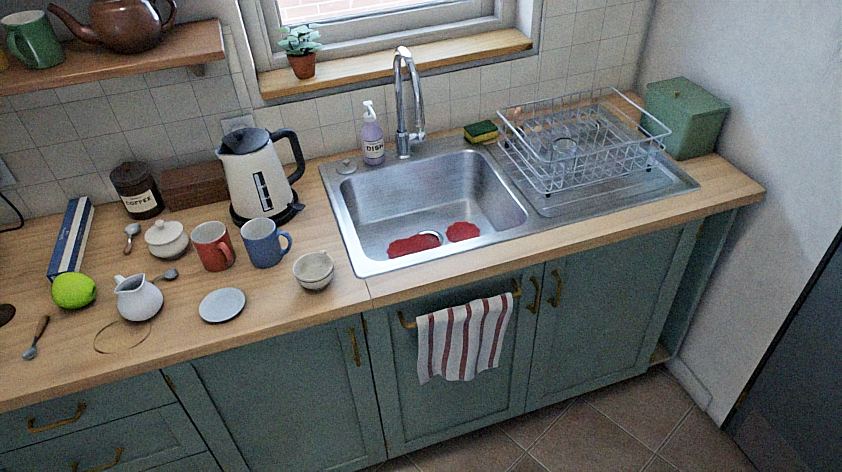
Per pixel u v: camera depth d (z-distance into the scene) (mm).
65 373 1112
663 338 2026
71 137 1397
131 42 1157
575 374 1832
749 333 1668
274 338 1255
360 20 1595
